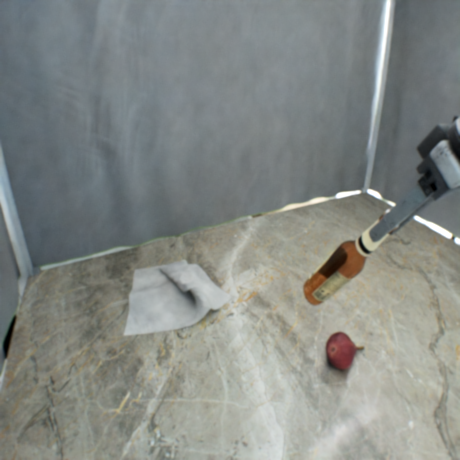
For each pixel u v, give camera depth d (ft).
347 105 4.265
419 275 3.053
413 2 3.626
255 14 3.218
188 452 1.668
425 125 3.841
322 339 2.375
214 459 1.639
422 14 3.547
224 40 3.183
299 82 3.796
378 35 4.039
